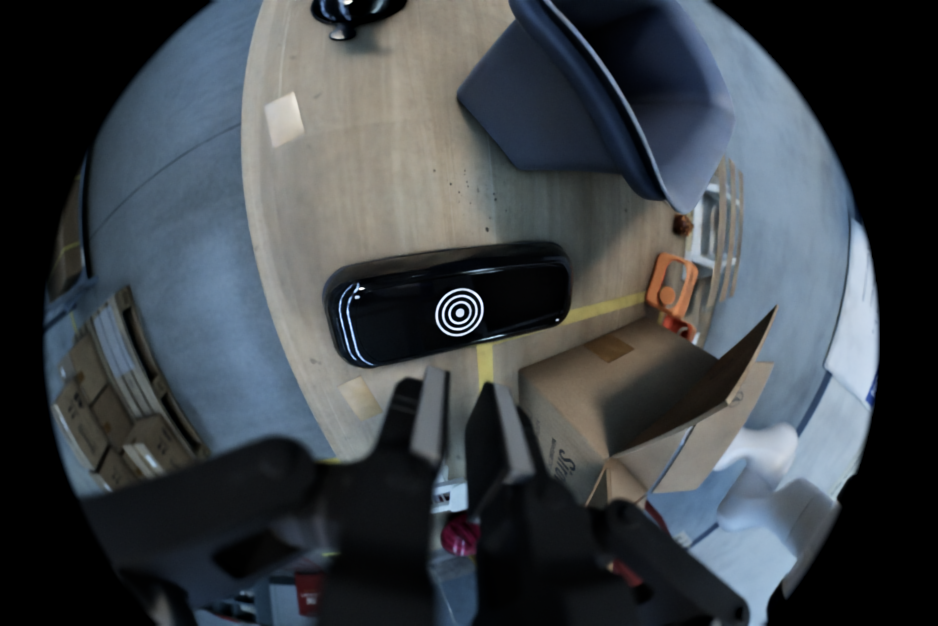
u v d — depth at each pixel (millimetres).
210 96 345
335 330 172
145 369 629
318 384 205
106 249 310
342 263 175
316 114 119
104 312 341
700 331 450
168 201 466
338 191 152
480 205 191
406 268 174
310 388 204
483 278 188
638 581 543
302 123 119
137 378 529
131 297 490
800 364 215
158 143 302
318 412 216
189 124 359
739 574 216
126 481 341
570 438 203
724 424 239
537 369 267
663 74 95
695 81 76
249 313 814
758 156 190
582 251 240
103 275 337
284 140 119
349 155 143
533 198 201
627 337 288
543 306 217
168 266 572
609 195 223
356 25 84
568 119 92
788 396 248
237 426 958
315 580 1690
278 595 1487
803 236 156
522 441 57
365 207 164
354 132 136
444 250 194
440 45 117
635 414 190
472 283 187
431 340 195
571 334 280
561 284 214
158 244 510
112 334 397
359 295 164
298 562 1639
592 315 280
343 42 92
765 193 220
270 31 57
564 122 96
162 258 543
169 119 275
